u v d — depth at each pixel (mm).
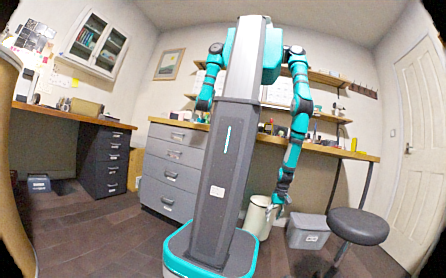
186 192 928
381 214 701
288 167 549
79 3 528
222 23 1651
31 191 380
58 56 569
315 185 1203
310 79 1271
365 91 1072
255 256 513
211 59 732
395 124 758
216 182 448
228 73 492
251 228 976
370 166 624
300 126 502
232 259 482
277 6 1152
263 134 819
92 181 912
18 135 349
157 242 746
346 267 471
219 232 426
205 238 438
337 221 356
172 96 1723
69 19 539
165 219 1020
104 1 803
